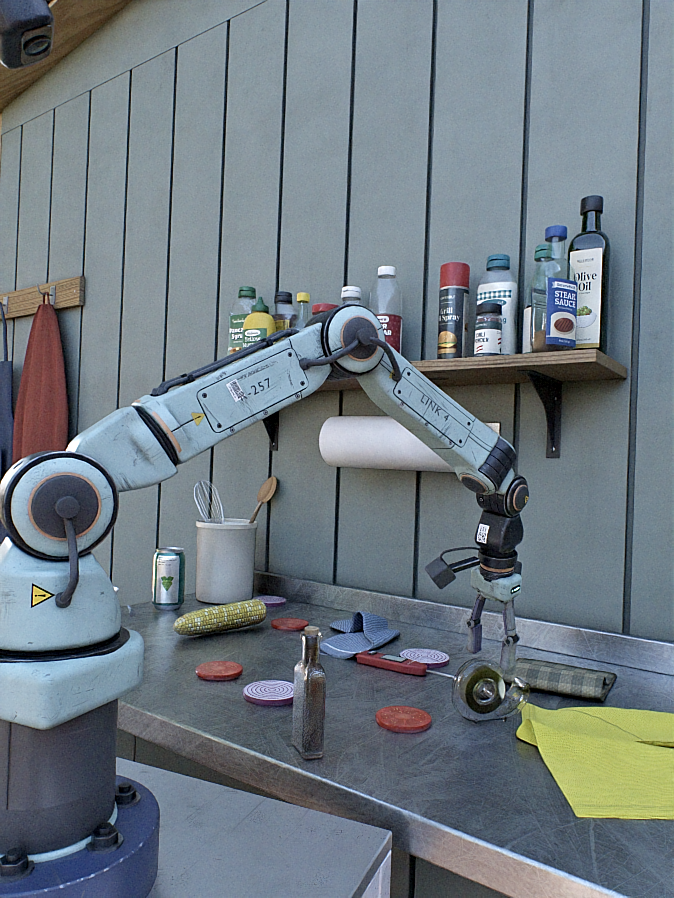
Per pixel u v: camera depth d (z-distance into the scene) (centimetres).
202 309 171.0
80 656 46.0
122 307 192.0
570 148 116.6
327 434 130.5
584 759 70.8
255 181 161.2
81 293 200.9
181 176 177.3
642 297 109.0
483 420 124.7
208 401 53.9
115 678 48.1
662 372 106.9
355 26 146.4
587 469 113.3
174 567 133.7
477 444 69.2
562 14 118.1
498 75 125.0
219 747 73.7
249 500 159.3
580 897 50.7
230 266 165.4
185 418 53.0
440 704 86.9
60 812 45.9
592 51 114.9
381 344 59.8
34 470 46.2
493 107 125.4
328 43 149.2
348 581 141.7
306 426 149.7
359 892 51.3
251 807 61.7
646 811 60.9
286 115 155.9
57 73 214.4
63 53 210.5
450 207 130.1
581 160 115.4
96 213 199.5
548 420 113.9
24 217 223.8
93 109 202.0
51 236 213.7
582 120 115.5
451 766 69.1
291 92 155.2
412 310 134.4
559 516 115.9
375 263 140.0
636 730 78.5
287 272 154.3
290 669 99.1
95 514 47.7
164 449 51.7
